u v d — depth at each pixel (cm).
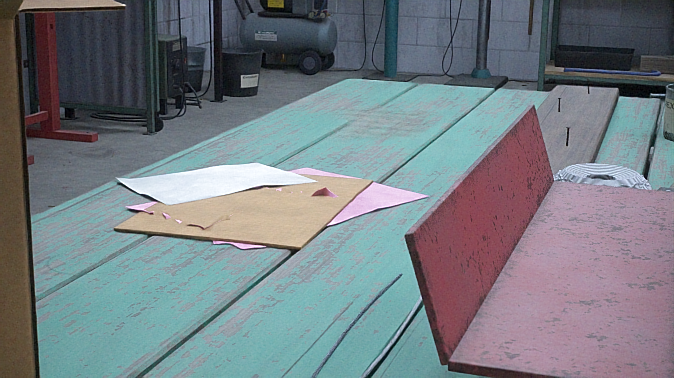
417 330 87.6
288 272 101.2
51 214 119.2
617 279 65.4
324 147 155.9
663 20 703.5
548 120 166.6
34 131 526.8
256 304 92.8
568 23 723.8
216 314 91.6
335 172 140.8
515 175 76.3
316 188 129.8
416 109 187.8
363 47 773.9
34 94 557.1
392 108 188.4
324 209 120.9
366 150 154.3
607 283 64.7
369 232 114.4
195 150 152.5
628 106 194.4
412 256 52.4
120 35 533.9
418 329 87.8
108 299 93.4
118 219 117.7
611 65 678.9
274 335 86.0
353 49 776.7
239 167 141.2
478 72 715.7
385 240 111.7
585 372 51.9
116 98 543.3
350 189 129.7
